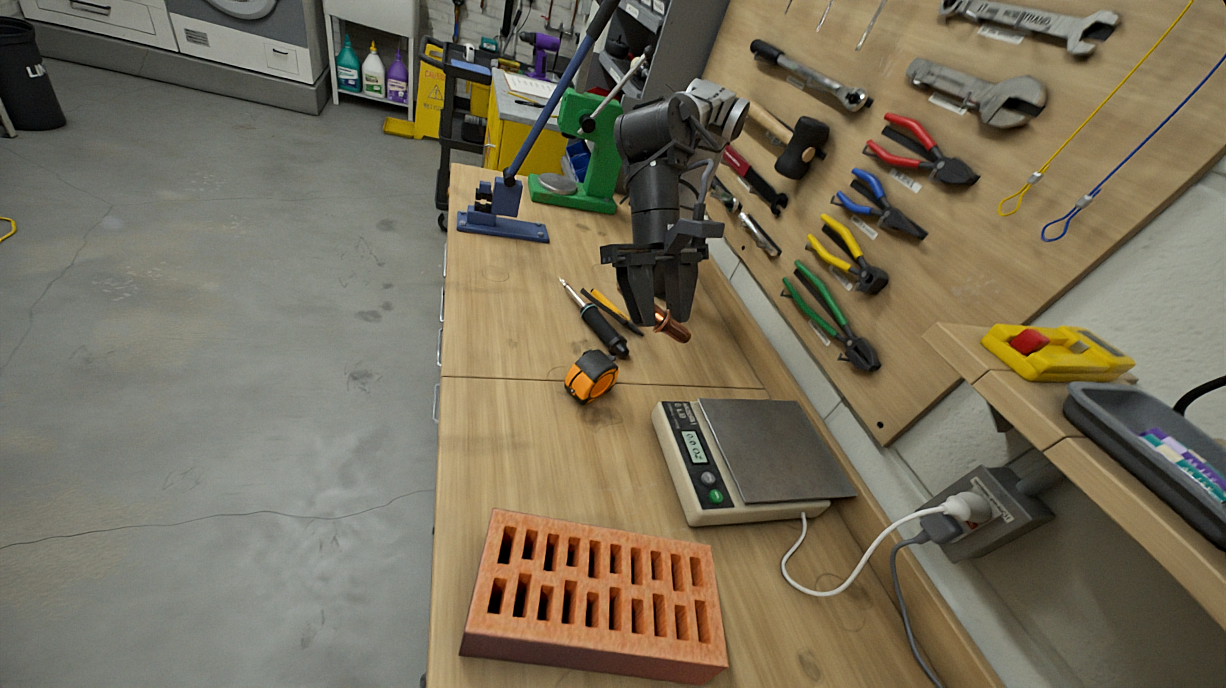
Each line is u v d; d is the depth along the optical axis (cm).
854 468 70.5
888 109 68.9
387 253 234.3
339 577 125.3
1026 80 51.8
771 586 58.9
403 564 132.0
